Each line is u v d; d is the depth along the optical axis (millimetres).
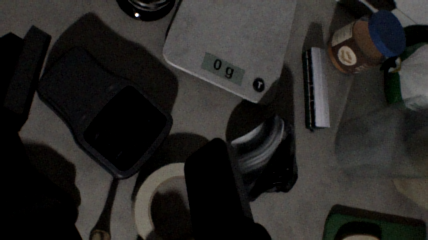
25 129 384
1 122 64
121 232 407
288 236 491
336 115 562
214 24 481
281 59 515
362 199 557
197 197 136
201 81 480
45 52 90
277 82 505
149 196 402
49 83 371
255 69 494
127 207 415
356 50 513
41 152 387
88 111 383
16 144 65
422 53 532
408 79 544
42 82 368
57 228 56
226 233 120
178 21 462
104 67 399
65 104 375
